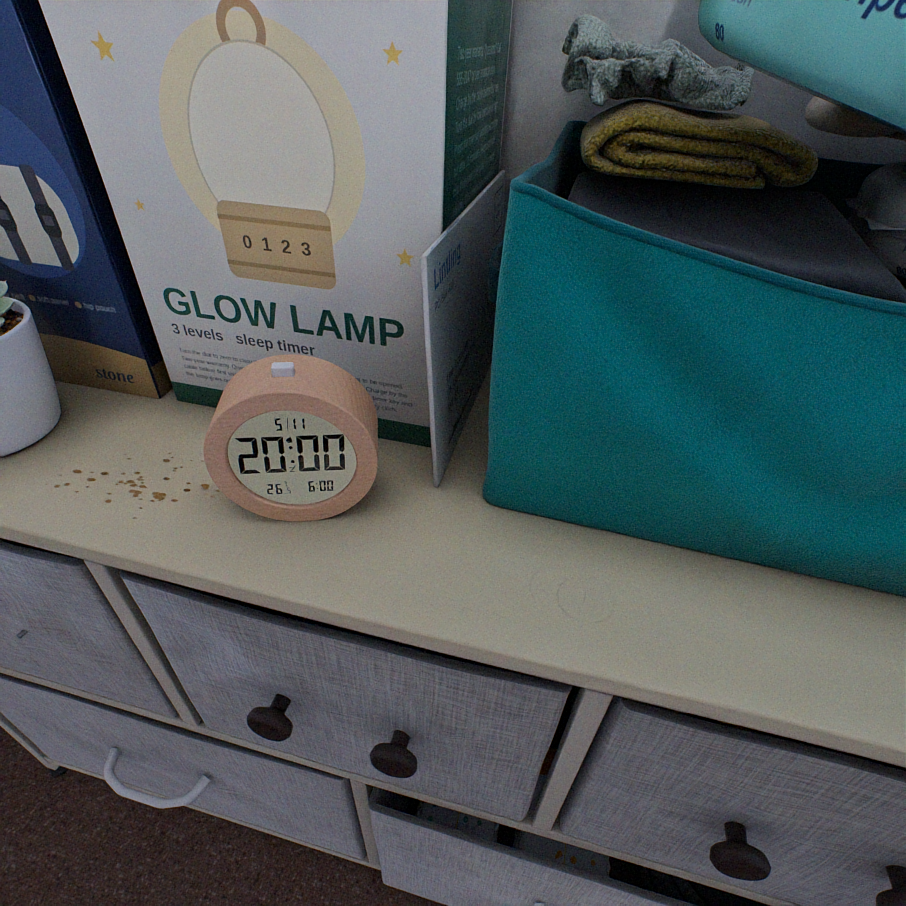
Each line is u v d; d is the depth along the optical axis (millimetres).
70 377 458
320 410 300
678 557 341
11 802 745
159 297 389
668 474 308
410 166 296
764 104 408
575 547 344
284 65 280
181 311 392
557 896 498
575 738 340
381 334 365
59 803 746
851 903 387
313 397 294
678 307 256
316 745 453
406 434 414
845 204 407
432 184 299
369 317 360
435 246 295
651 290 256
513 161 474
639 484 322
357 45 267
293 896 678
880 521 294
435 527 353
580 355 278
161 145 321
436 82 269
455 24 267
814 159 319
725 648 292
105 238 371
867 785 295
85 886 678
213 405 443
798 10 222
